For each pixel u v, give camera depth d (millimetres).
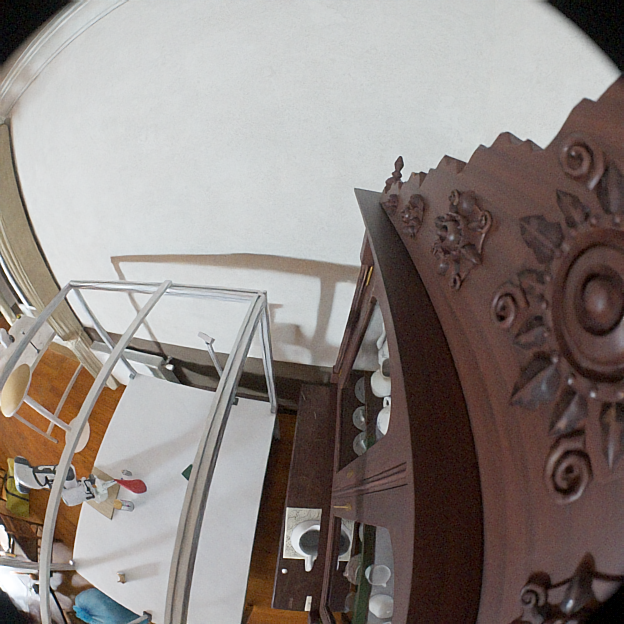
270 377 1216
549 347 69
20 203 569
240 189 780
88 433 1721
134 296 1271
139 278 1153
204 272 1099
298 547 741
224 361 1700
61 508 975
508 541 57
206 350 1621
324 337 1374
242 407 1517
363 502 396
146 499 961
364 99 491
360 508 403
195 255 1024
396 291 241
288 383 1832
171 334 1530
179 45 286
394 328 202
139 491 911
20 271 846
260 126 592
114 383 2149
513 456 85
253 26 275
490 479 97
